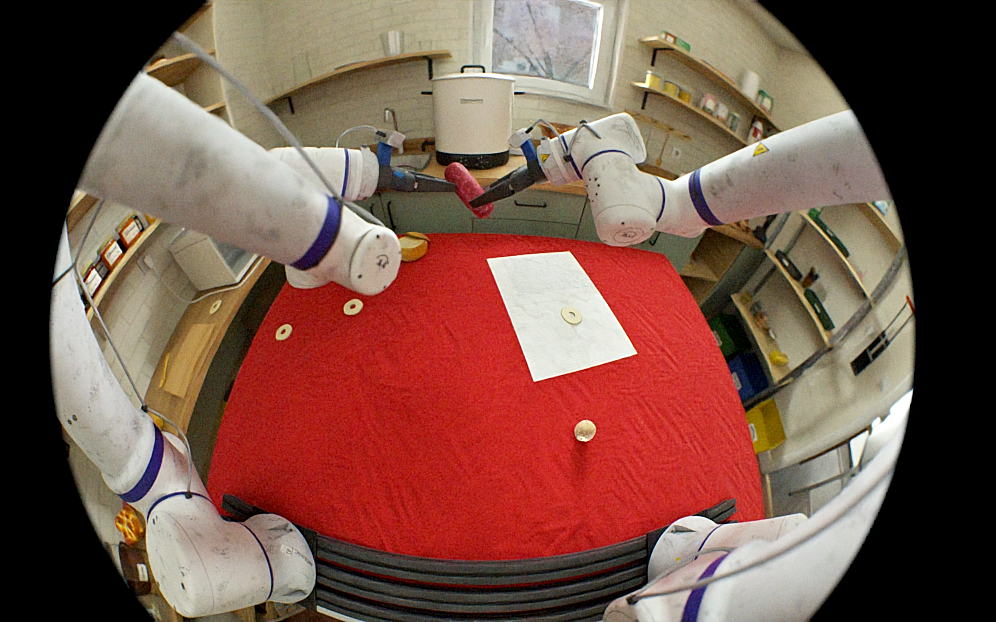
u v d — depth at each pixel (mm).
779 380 741
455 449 478
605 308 715
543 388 562
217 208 105
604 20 480
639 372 586
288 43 417
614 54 656
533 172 414
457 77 582
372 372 574
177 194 66
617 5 367
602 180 304
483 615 268
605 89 875
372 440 478
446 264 811
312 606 211
